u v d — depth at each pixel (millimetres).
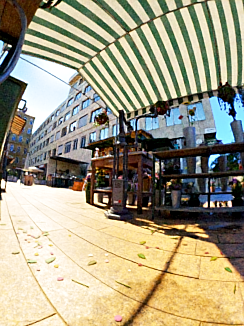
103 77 2471
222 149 1172
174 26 1248
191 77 1936
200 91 2129
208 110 7838
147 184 2557
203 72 1747
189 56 1596
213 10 770
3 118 401
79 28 1286
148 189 2585
